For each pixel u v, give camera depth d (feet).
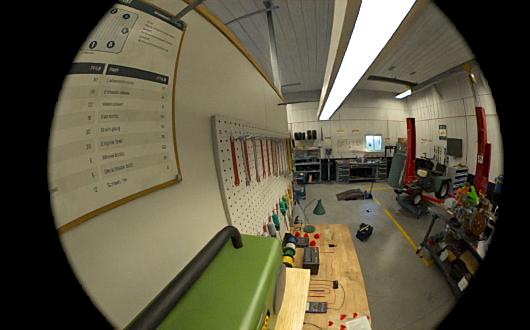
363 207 10.441
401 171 6.975
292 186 4.056
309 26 5.231
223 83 1.091
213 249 0.387
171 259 0.513
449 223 1.894
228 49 1.077
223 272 0.415
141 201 0.425
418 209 6.504
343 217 9.640
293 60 9.688
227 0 2.720
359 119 16.547
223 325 0.183
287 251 2.947
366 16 0.227
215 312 0.227
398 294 2.188
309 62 9.962
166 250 0.502
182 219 0.672
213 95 0.975
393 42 0.308
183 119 0.706
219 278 0.381
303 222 9.907
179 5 0.303
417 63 5.048
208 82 0.891
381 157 16.571
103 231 0.181
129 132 0.356
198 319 0.181
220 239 0.442
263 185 1.931
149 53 0.328
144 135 0.442
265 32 5.868
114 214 0.264
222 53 0.995
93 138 0.170
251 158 1.575
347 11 0.232
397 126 14.759
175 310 0.180
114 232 0.238
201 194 0.866
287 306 0.554
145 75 0.365
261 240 0.633
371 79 8.823
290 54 8.692
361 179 16.535
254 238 0.651
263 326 0.246
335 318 1.329
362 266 4.696
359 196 11.960
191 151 0.791
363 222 8.350
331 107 2.033
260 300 0.306
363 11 0.205
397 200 9.889
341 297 1.827
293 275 0.826
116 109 0.263
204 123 0.904
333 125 17.850
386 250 5.048
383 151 16.017
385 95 14.304
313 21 4.716
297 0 3.123
